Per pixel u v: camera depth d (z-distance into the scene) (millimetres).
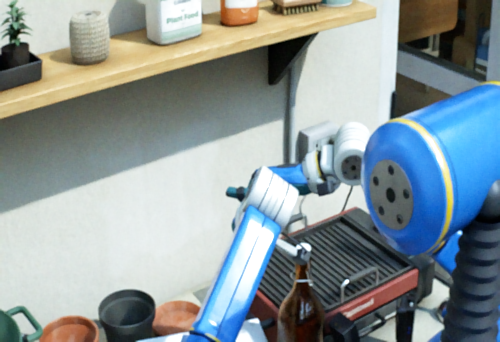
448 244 1326
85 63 1362
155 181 1682
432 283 1721
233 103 1752
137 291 1616
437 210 711
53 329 1522
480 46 3147
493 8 2699
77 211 1582
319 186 1234
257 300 1616
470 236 771
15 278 1533
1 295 1523
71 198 1565
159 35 1438
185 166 1720
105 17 1365
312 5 1636
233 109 1757
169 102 1647
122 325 1626
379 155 745
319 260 1732
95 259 1642
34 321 1351
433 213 713
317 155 1313
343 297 1602
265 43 1515
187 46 1444
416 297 1551
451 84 2950
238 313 1097
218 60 1694
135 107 1598
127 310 1623
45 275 1576
